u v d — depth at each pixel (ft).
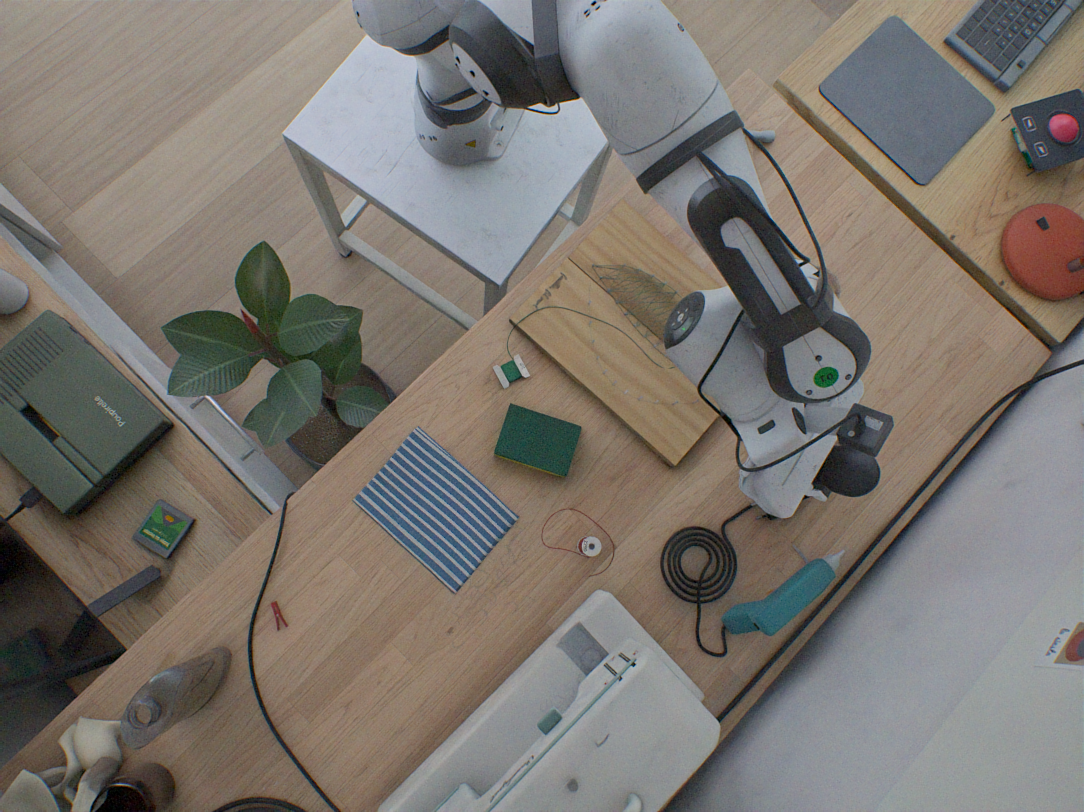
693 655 3.235
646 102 2.093
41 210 5.740
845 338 2.312
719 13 6.552
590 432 3.358
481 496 3.259
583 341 3.364
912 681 2.561
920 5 3.886
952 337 3.591
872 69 3.782
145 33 6.052
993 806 1.854
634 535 3.299
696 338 2.616
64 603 3.509
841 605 3.412
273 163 5.966
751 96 3.711
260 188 5.922
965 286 3.642
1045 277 3.613
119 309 5.668
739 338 2.662
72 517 3.908
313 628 3.116
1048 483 2.857
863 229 3.644
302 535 3.174
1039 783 1.802
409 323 5.848
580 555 3.263
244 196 5.900
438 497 3.245
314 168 4.503
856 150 3.713
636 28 2.016
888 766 2.322
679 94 2.090
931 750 2.177
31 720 3.508
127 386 3.860
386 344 5.804
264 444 3.722
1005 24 3.853
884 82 3.776
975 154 3.768
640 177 2.283
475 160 4.200
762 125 3.689
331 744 3.048
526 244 4.156
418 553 3.199
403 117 4.217
